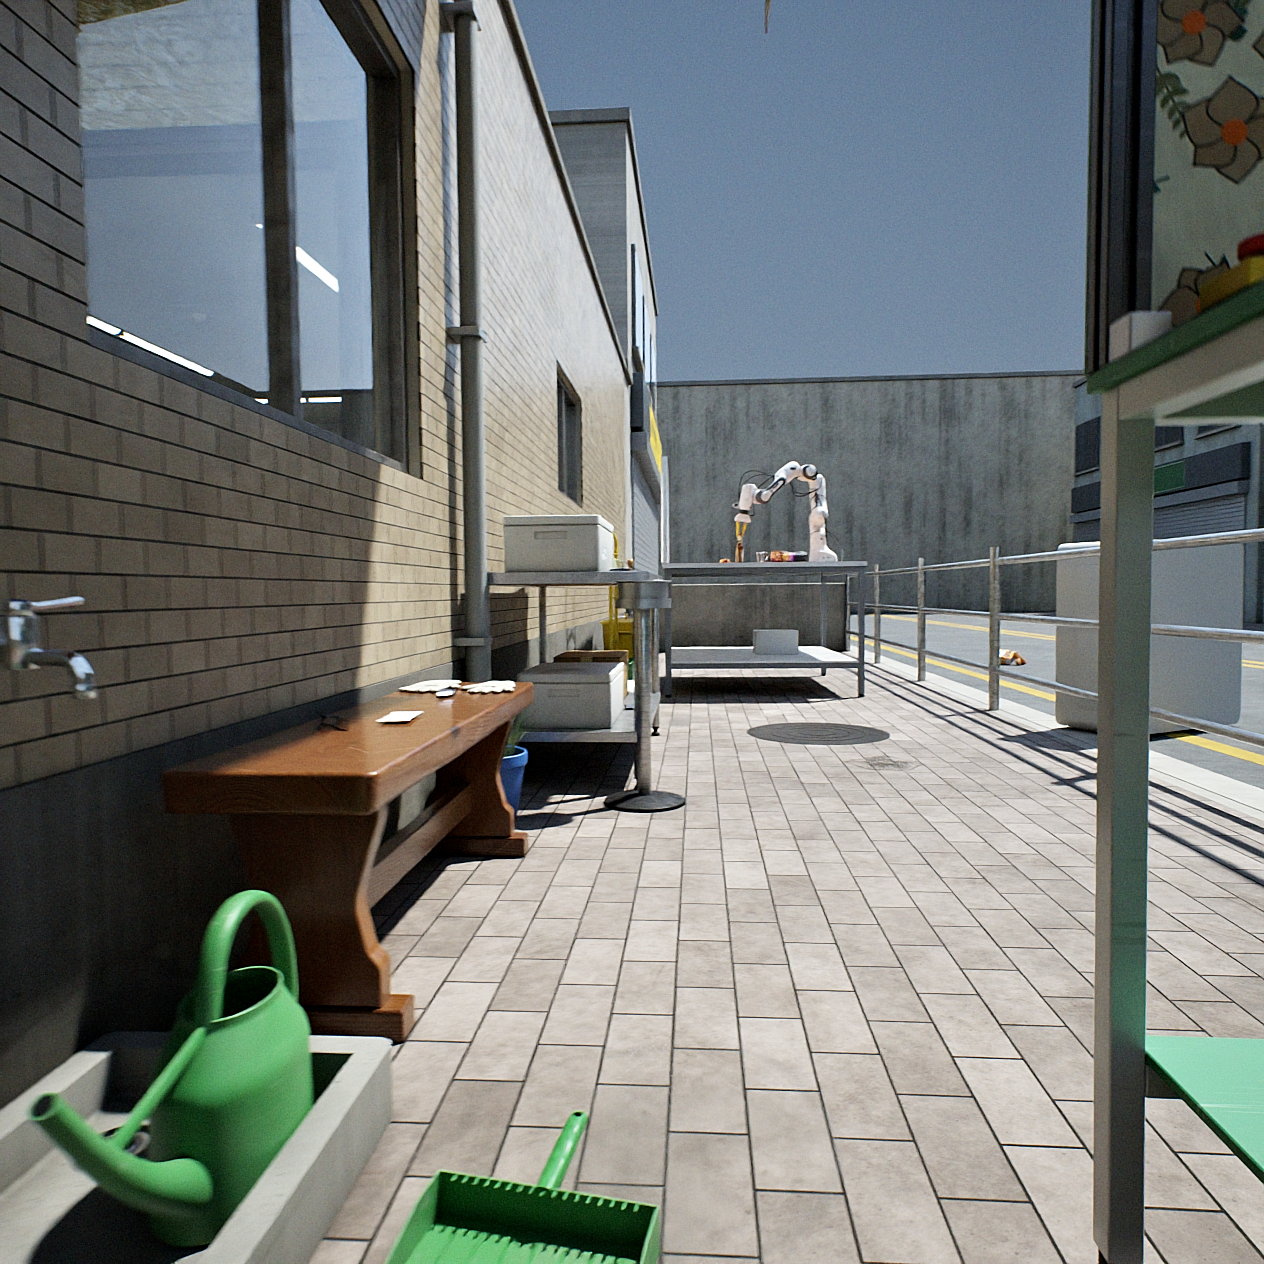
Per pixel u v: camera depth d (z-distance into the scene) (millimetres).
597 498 7031
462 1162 1041
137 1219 904
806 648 6686
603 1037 1328
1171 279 850
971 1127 1101
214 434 1451
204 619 1418
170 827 1315
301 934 1326
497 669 3458
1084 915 1808
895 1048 1290
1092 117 846
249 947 1333
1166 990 1471
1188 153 844
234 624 1510
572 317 5665
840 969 1558
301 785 1194
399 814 2317
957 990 1474
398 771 1279
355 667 2040
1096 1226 875
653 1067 1243
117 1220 903
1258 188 841
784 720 4547
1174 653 3997
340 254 2685
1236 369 640
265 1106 902
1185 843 2312
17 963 1022
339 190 2677
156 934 1281
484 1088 1195
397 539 2331
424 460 2566
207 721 1425
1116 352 803
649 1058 1267
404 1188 997
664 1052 1283
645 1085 1198
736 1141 1076
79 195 1141
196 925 1382
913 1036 1324
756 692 5812
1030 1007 1413
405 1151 1063
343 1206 969
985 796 2847
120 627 1213
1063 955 1612
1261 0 834
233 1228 799
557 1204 922
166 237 4718
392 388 2507
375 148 2481
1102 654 850
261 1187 854
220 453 1469
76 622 1128
